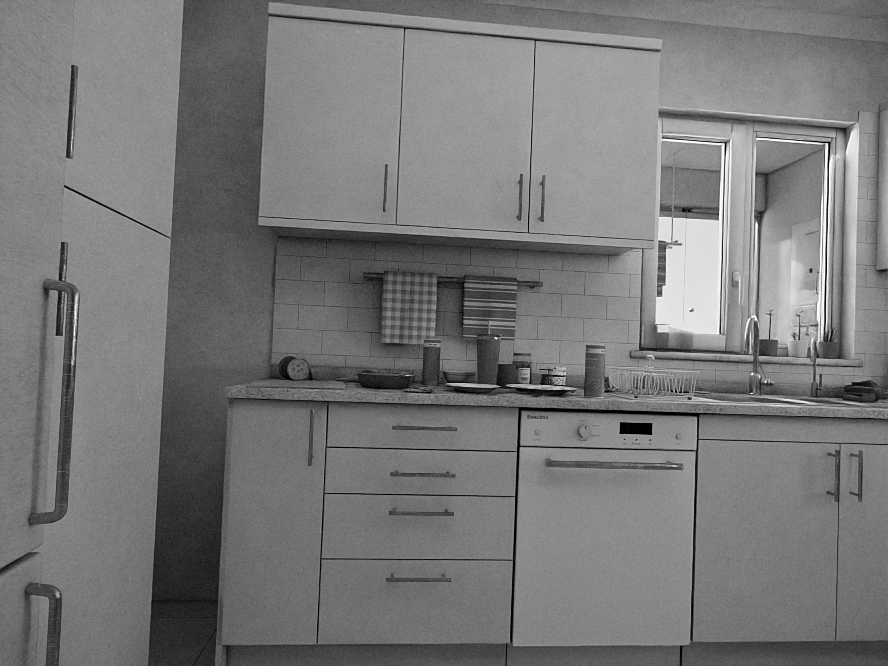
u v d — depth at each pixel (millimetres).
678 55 2498
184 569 2259
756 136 2609
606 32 2470
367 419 1755
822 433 1893
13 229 835
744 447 1867
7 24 804
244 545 1713
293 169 1999
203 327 2286
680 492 1841
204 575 2266
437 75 2054
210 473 2276
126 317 1340
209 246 2295
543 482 1800
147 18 1382
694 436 1845
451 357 2368
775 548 1869
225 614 1704
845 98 2567
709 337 2532
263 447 1725
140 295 1409
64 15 936
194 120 2300
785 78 2542
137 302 1394
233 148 2312
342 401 1721
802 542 1878
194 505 2268
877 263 2550
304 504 1732
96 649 1267
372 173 2025
